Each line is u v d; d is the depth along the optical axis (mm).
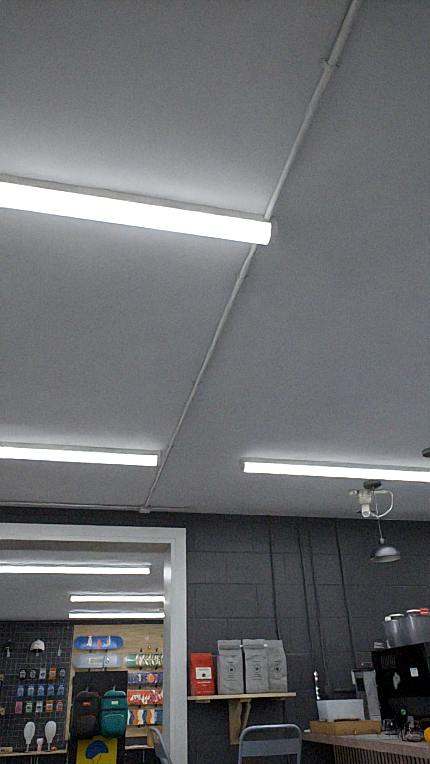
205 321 2058
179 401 2605
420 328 2142
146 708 8973
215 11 1129
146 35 1165
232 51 1200
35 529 3828
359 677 3642
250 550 4121
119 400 2577
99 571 5629
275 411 2729
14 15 1123
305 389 2542
